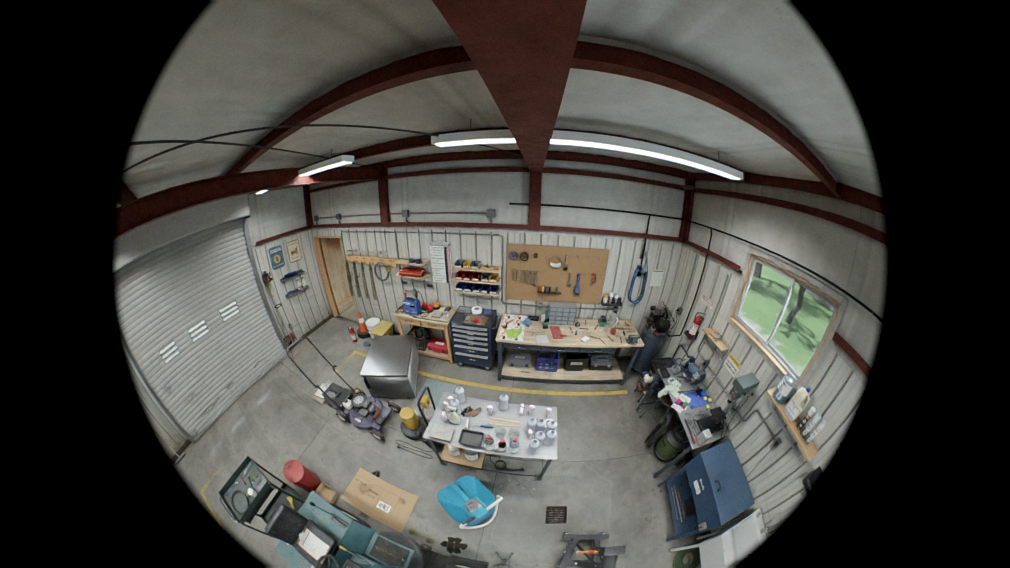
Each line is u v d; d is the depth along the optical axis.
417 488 1.370
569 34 0.164
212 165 0.528
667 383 1.819
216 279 1.423
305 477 0.839
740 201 1.362
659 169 2.301
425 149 2.275
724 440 0.892
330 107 0.559
